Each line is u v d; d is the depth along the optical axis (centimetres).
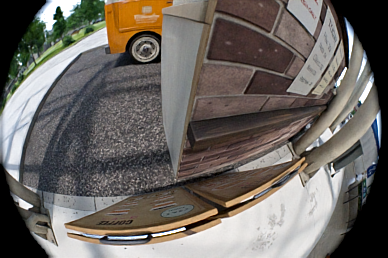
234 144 44.4
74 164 67.7
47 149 63.0
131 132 96.7
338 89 40.7
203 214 19.1
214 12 7.9
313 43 10.2
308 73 18.2
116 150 84.7
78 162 70.0
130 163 81.1
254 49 12.1
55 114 89.3
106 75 144.3
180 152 38.3
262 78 17.3
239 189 27.9
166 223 17.4
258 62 14.1
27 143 47.3
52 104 97.0
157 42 144.2
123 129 97.0
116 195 65.2
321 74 19.6
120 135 93.1
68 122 88.6
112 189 66.9
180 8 13.8
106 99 115.6
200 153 40.4
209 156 47.0
